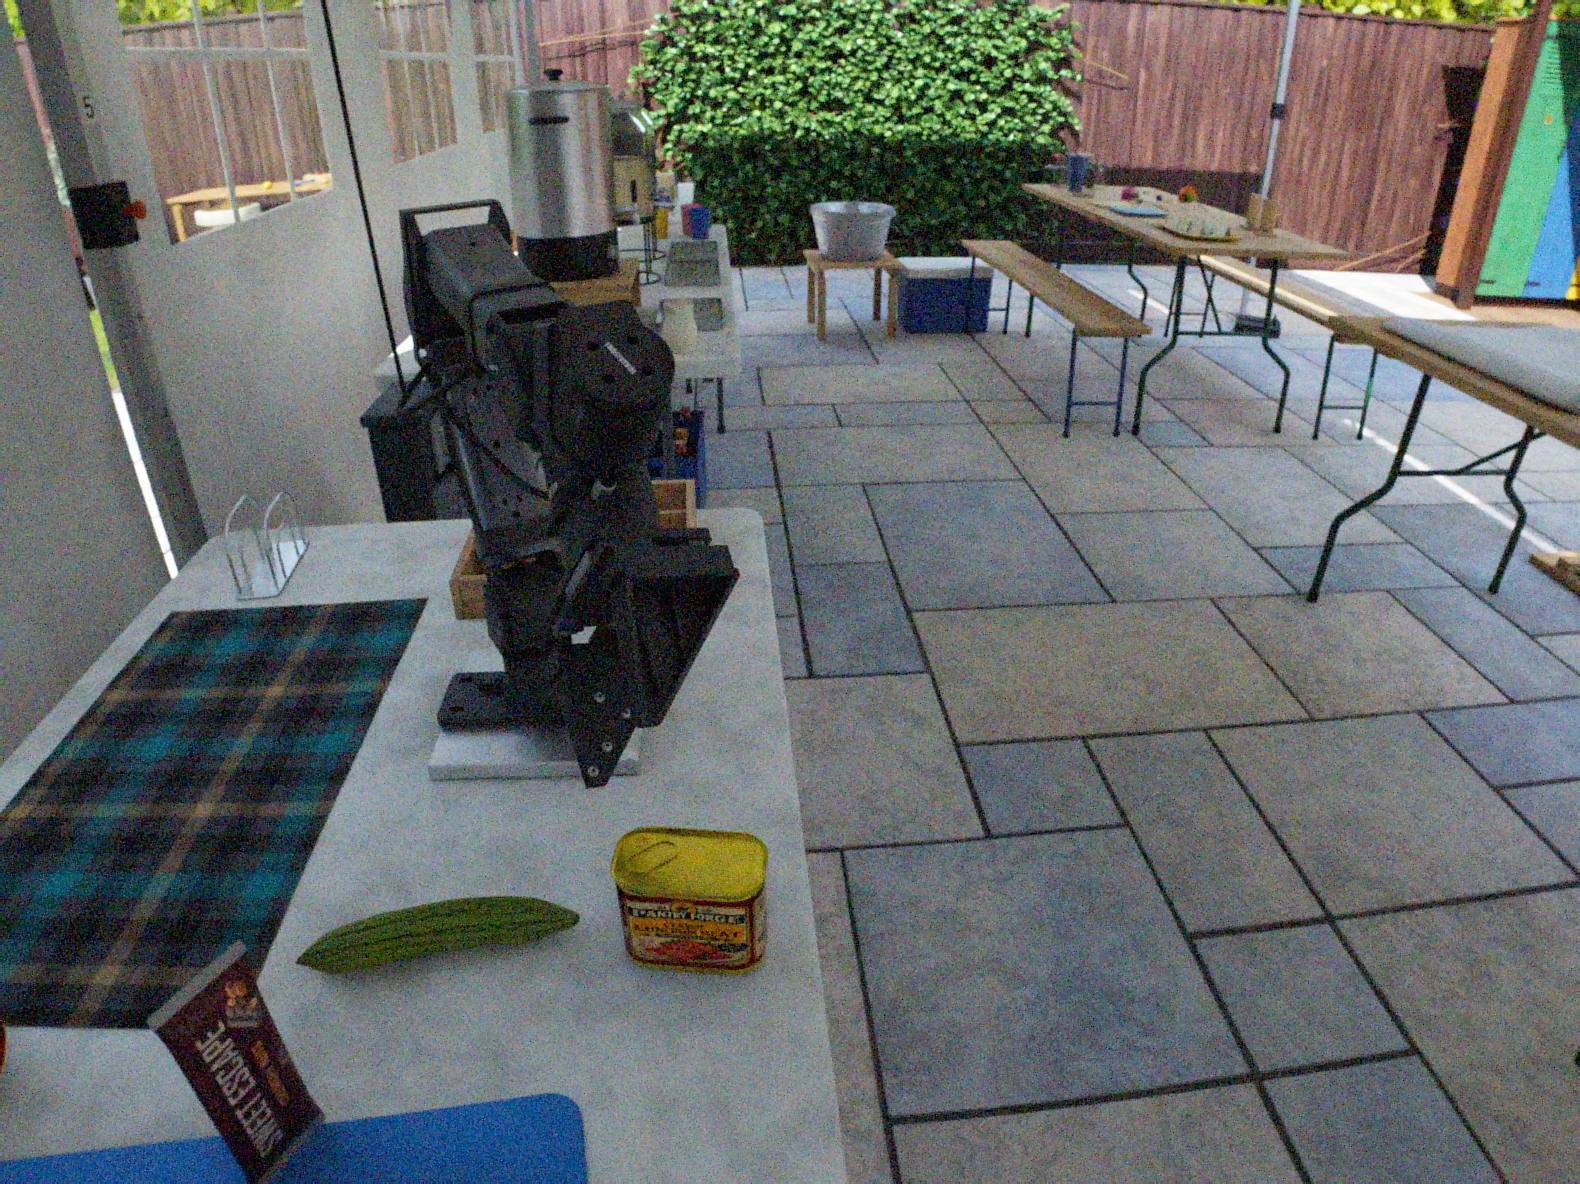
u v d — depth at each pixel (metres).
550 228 1.992
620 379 0.501
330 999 0.620
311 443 2.076
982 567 2.747
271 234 1.866
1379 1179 1.185
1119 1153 1.250
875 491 3.216
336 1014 0.609
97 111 1.276
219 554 1.204
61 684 1.198
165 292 1.481
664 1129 0.545
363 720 0.893
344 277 2.261
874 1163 1.253
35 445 1.171
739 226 6.435
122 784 0.805
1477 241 5.680
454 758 0.821
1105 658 2.335
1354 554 2.808
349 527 1.268
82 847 0.735
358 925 0.636
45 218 1.175
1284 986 1.479
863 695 2.217
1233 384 4.289
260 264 1.822
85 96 1.152
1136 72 6.146
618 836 0.764
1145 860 1.750
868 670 2.304
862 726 2.116
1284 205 6.643
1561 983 1.439
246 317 1.786
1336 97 6.266
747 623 1.045
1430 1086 1.300
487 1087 0.566
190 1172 0.504
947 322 4.963
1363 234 6.767
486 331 0.621
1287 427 3.791
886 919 1.640
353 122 2.329
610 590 0.496
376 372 1.907
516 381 0.576
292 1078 0.497
